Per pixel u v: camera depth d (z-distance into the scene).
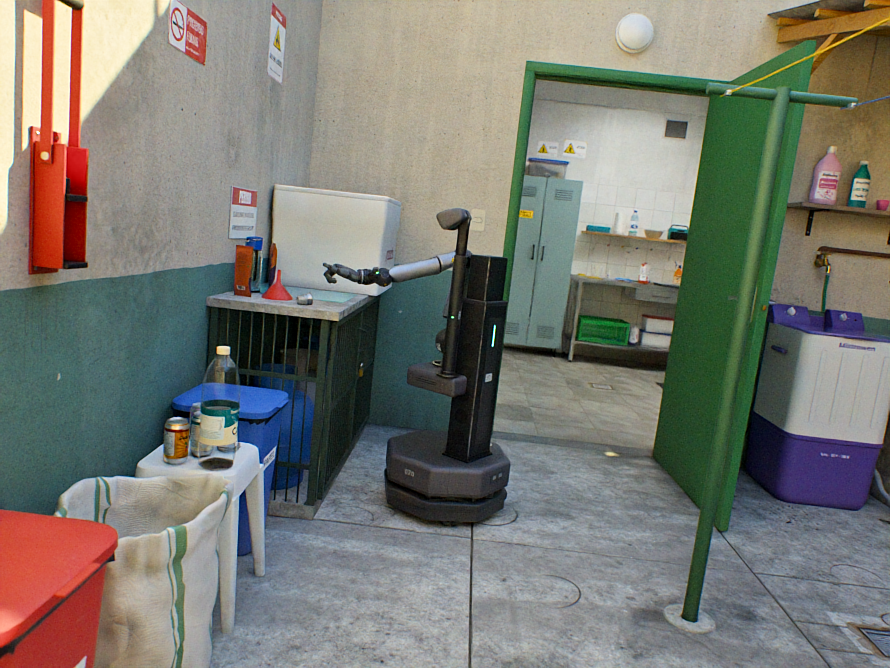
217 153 2.455
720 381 3.106
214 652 1.798
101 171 1.723
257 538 2.156
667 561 2.622
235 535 1.876
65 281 1.624
